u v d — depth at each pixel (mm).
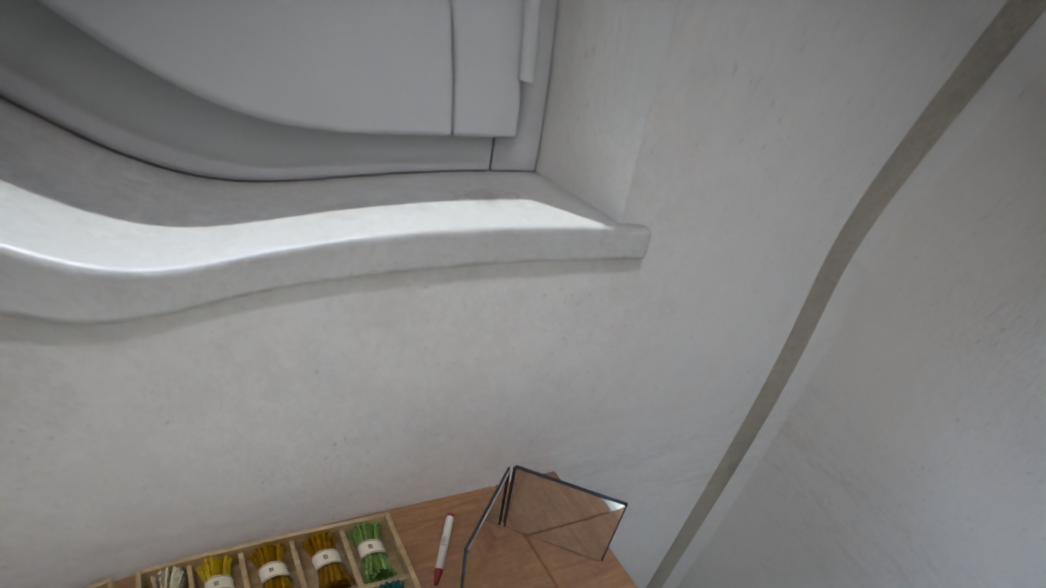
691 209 424
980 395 523
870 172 474
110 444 363
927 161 502
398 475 529
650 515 825
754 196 434
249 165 377
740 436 760
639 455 686
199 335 339
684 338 554
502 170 467
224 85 338
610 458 663
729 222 449
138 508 421
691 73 340
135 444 376
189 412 381
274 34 335
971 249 513
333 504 521
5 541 379
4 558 389
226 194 364
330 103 357
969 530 566
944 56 440
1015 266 497
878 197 501
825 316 619
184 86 336
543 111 433
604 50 367
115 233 300
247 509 479
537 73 413
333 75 350
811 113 404
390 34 351
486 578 522
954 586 601
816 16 365
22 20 335
